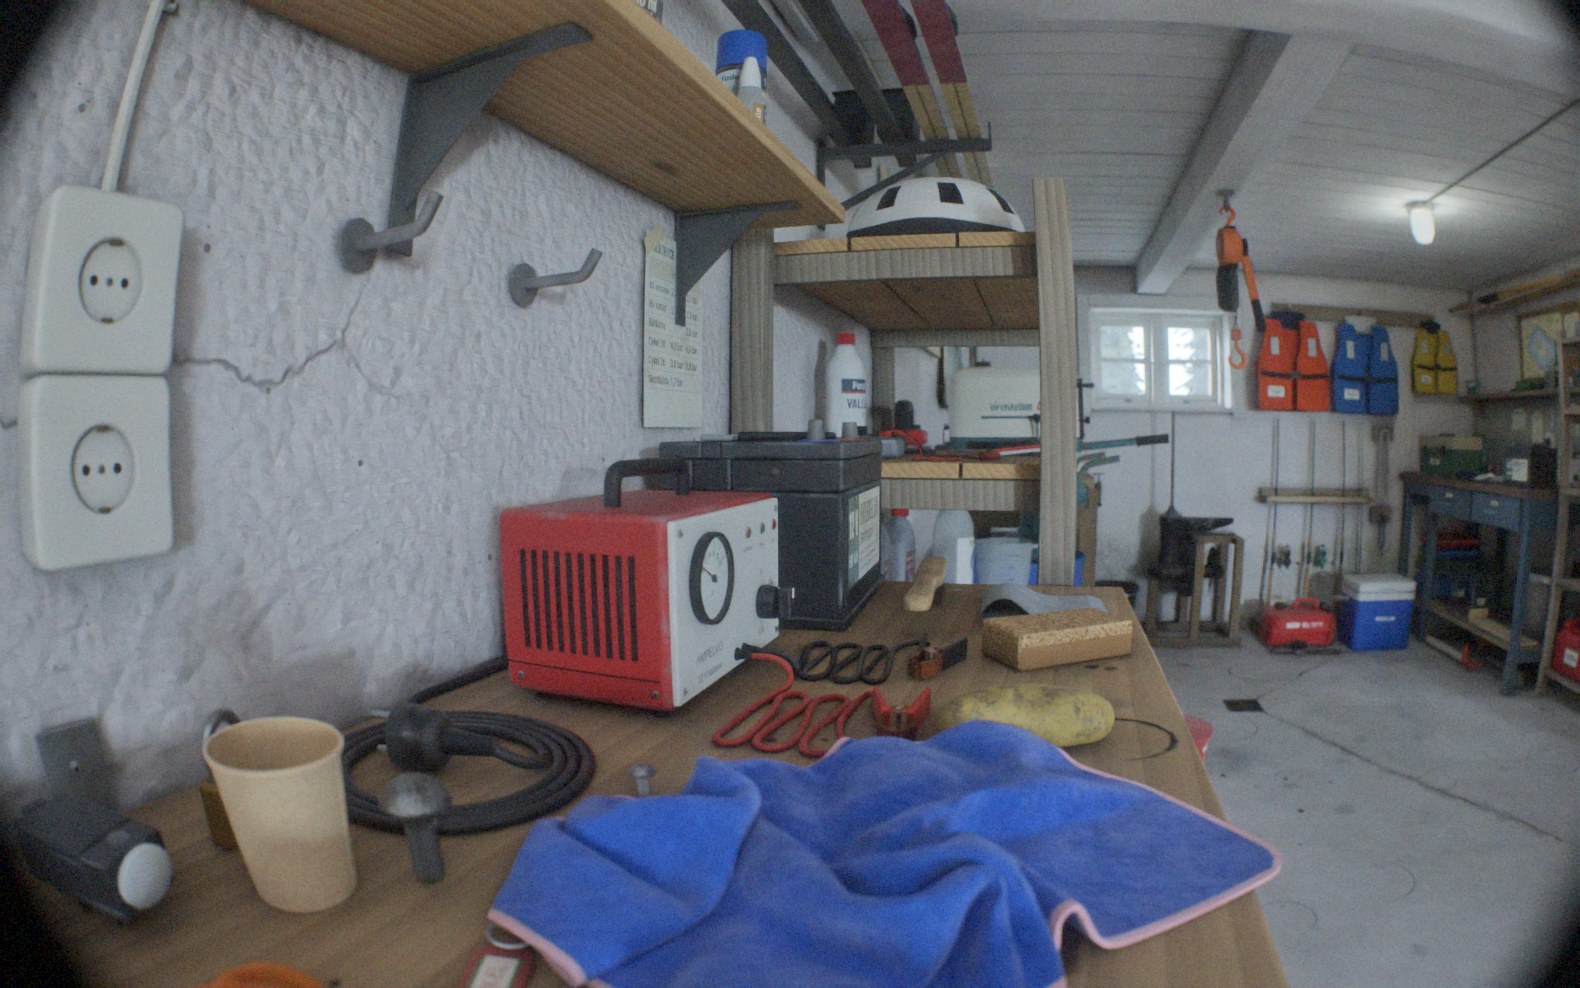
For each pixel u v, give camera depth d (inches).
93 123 9.12
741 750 17.38
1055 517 37.58
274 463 15.18
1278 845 64.02
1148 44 59.50
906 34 38.45
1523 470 88.25
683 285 35.40
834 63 62.11
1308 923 49.61
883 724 17.51
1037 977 8.37
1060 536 37.56
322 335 16.55
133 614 11.20
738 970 8.43
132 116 10.04
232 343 13.78
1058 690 17.05
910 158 59.10
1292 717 98.22
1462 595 114.85
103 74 8.97
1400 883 50.91
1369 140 69.67
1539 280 90.97
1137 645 25.28
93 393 9.35
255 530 14.63
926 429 110.73
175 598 12.34
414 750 14.41
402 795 10.23
